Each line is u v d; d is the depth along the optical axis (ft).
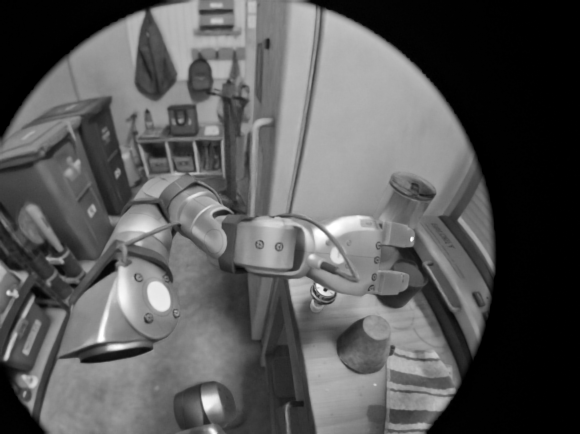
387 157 1.466
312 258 0.653
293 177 1.622
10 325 2.812
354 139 1.384
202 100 7.238
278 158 1.490
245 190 7.554
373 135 1.358
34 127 4.008
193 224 0.838
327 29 0.947
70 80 6.282
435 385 0.936
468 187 1.371
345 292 0.746
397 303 1.259
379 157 1.468
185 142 8.199
